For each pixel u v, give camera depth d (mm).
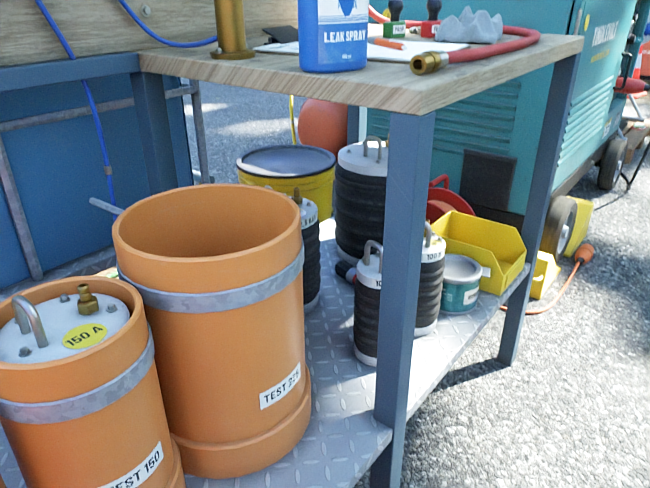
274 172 1633
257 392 676
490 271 1114
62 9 748
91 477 546
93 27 790
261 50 821
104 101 1032
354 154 1179
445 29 922
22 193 957
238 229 802
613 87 2061
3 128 882
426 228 904
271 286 618
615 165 2399
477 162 1698
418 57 619
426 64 617
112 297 598
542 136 1121
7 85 699
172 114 1169
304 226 973
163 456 624
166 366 646
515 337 1352
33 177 964
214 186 769
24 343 519
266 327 641
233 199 779
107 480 557
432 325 997
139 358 545
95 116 821
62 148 992
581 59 1531
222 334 614
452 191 1801
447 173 1787
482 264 1120
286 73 662
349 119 1421
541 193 1169
